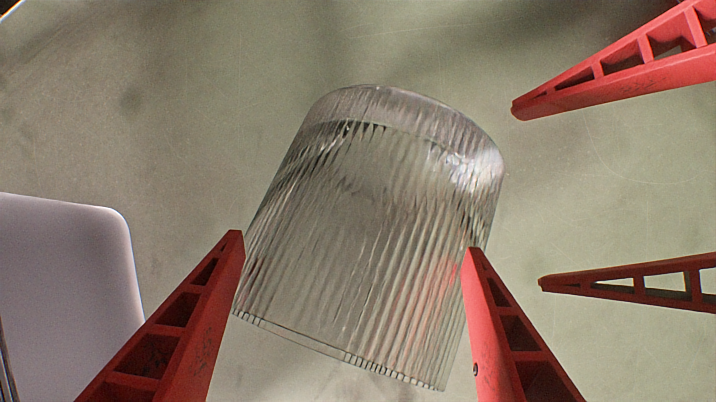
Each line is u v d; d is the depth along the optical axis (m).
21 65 0.239
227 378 0.227
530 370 0.088
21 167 0.237
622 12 0.218
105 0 0.236
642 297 0.094
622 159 0.217
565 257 0.218
